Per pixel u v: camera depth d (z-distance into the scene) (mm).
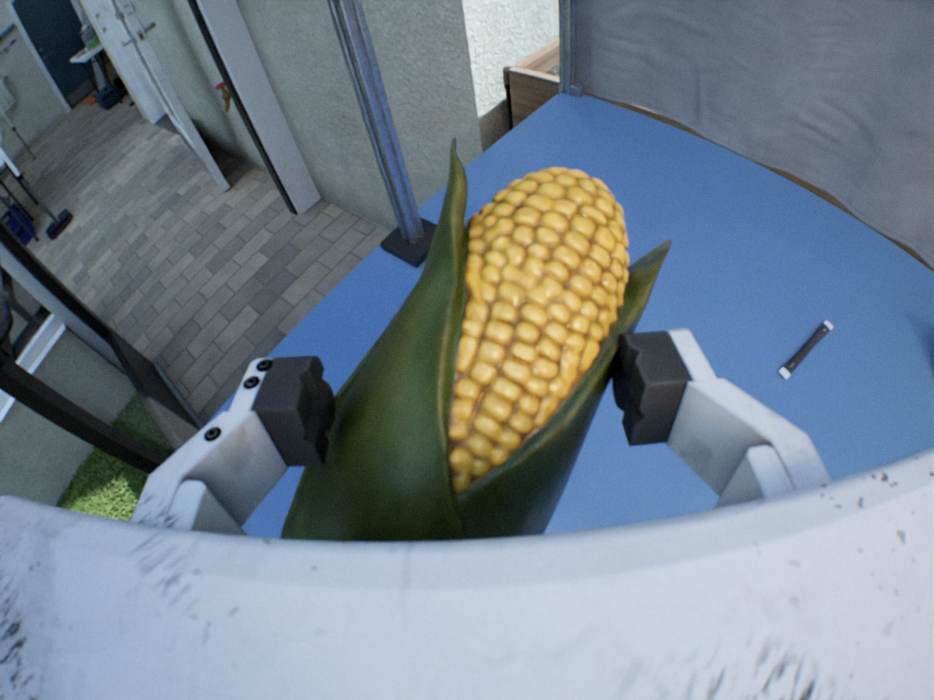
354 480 85
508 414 82
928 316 411
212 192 2083
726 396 73
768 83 468
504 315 84
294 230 1818
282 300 1627
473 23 793
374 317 496
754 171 563
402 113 1129
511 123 1008
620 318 94
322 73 1177
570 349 86
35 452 1132
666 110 632
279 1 994
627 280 101
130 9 1120
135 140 2731
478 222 95
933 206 398
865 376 390
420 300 88
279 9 1024
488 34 846
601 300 89
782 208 522
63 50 3463
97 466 1328
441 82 955
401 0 805
